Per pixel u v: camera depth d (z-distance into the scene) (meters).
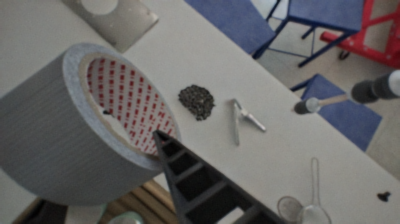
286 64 1.228
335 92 0.746
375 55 1.163
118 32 0.384
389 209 0.415
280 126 0.409
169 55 0.399
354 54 1.296
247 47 0.725
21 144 0.082
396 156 1.240
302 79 1.229
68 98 0.077
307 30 1.276
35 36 0.373
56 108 0.078
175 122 0.173
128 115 0.175
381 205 0.414
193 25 0.414
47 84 0.082
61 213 0.097
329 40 1.155
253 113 0.406
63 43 0.377
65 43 0.378
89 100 0.085
